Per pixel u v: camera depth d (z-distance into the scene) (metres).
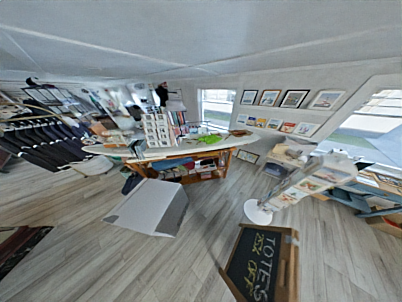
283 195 0.857
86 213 1.419
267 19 0.398
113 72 1.579
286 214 1.422
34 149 1.321
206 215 1.405
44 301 0.826
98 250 1.091
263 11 0.359
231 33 0.496
